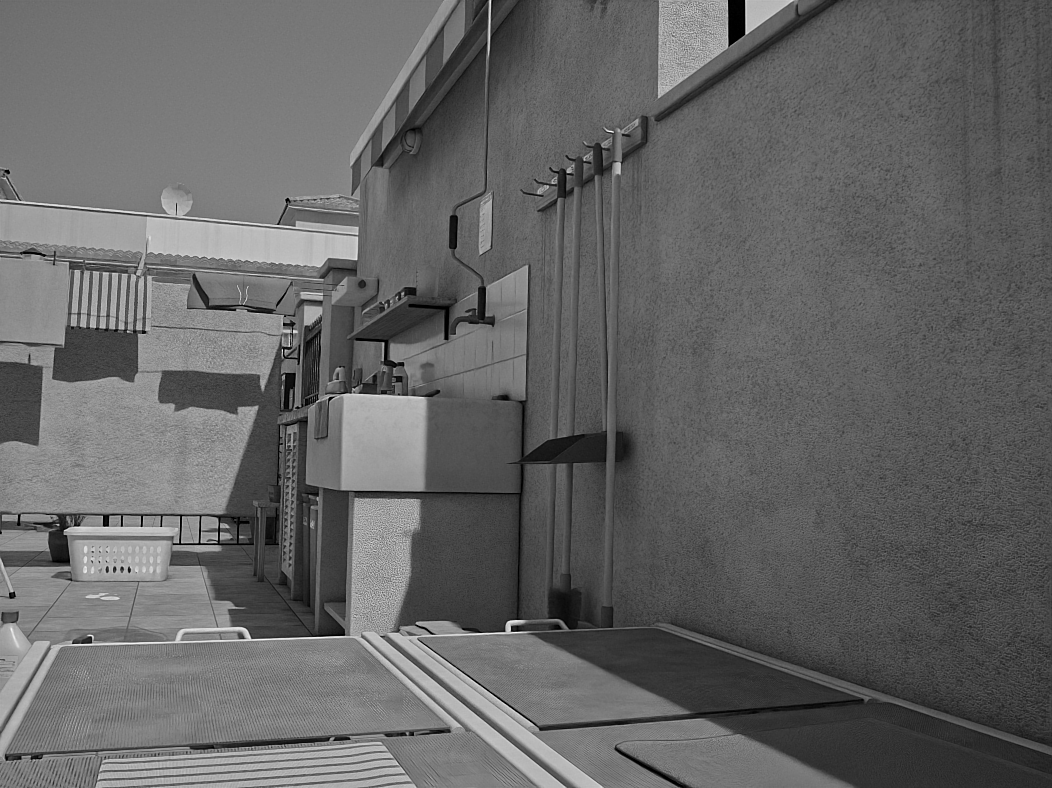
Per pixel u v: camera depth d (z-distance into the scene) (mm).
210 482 5732
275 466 5860
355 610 3028
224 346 5802
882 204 1629
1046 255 1309
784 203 1898
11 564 5666
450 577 3137
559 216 2847
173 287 5721
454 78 4216
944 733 1318
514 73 3503
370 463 3052
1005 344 1371
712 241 2150
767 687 1593
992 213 1402
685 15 2468
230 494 5765
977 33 1440
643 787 1079
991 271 1400
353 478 3031
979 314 1419
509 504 3220
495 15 3617
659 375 2357
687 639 2035
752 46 1986
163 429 5657
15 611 2202
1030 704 1298
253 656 1773
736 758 1187
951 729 1339
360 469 3040
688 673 1695
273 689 1503
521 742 1247
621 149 2504
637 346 2476
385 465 3067
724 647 1955
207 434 5740
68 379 5497
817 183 1801
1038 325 1318
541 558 3037
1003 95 1390
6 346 5392
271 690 1513
